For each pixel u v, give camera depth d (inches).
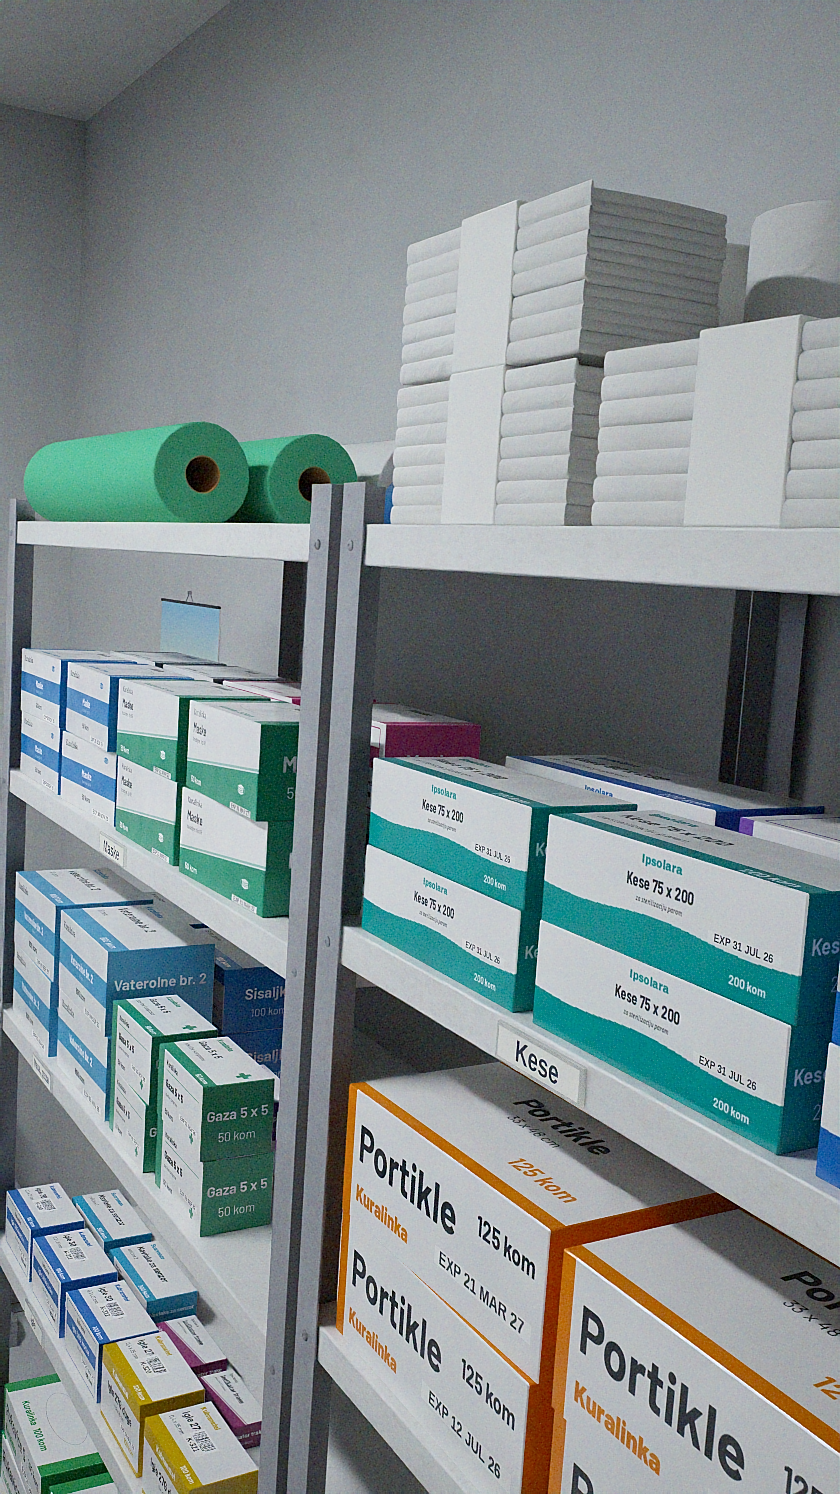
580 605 62.00
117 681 62.34
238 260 95.35
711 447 28.30
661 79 57.07
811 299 34.46
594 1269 31.91
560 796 36.15
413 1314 39.17
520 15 65.83
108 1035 63.64
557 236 33.11
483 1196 36.14
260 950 47.41
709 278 33.76
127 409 115.85
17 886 77.11
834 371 25.68
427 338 38.67
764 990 27.28
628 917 30.82
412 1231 39.23
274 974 68.18
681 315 33.50
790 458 26.61
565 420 32.64
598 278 32.25
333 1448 63.12
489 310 35.62
